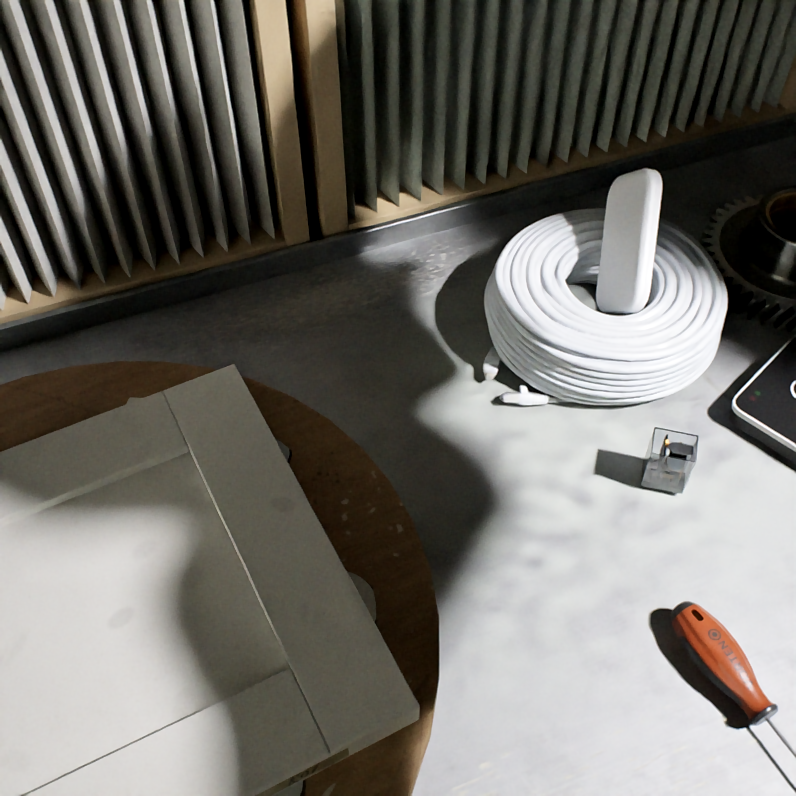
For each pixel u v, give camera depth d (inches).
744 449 25.53
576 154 32.22
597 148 32.41
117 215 27.62
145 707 19.10
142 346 28.20
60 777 18.25
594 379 25.20
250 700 18.91
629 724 20.88
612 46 29.74
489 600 22.82
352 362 27.68
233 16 24.41
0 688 19.39
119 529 21.74
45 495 22.07
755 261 28.67
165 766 18.12
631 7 28.37
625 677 21.56
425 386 27.07
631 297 25.65
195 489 22.40
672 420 26.18
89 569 21.09
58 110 24.96
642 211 25.52
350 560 21.68
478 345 28.04
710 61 31.49
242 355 27.92
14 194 25.34
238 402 23.75
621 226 26.45
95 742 18.66
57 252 28.38
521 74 29.39
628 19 28.69
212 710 18.80
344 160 28.94
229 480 22.26
